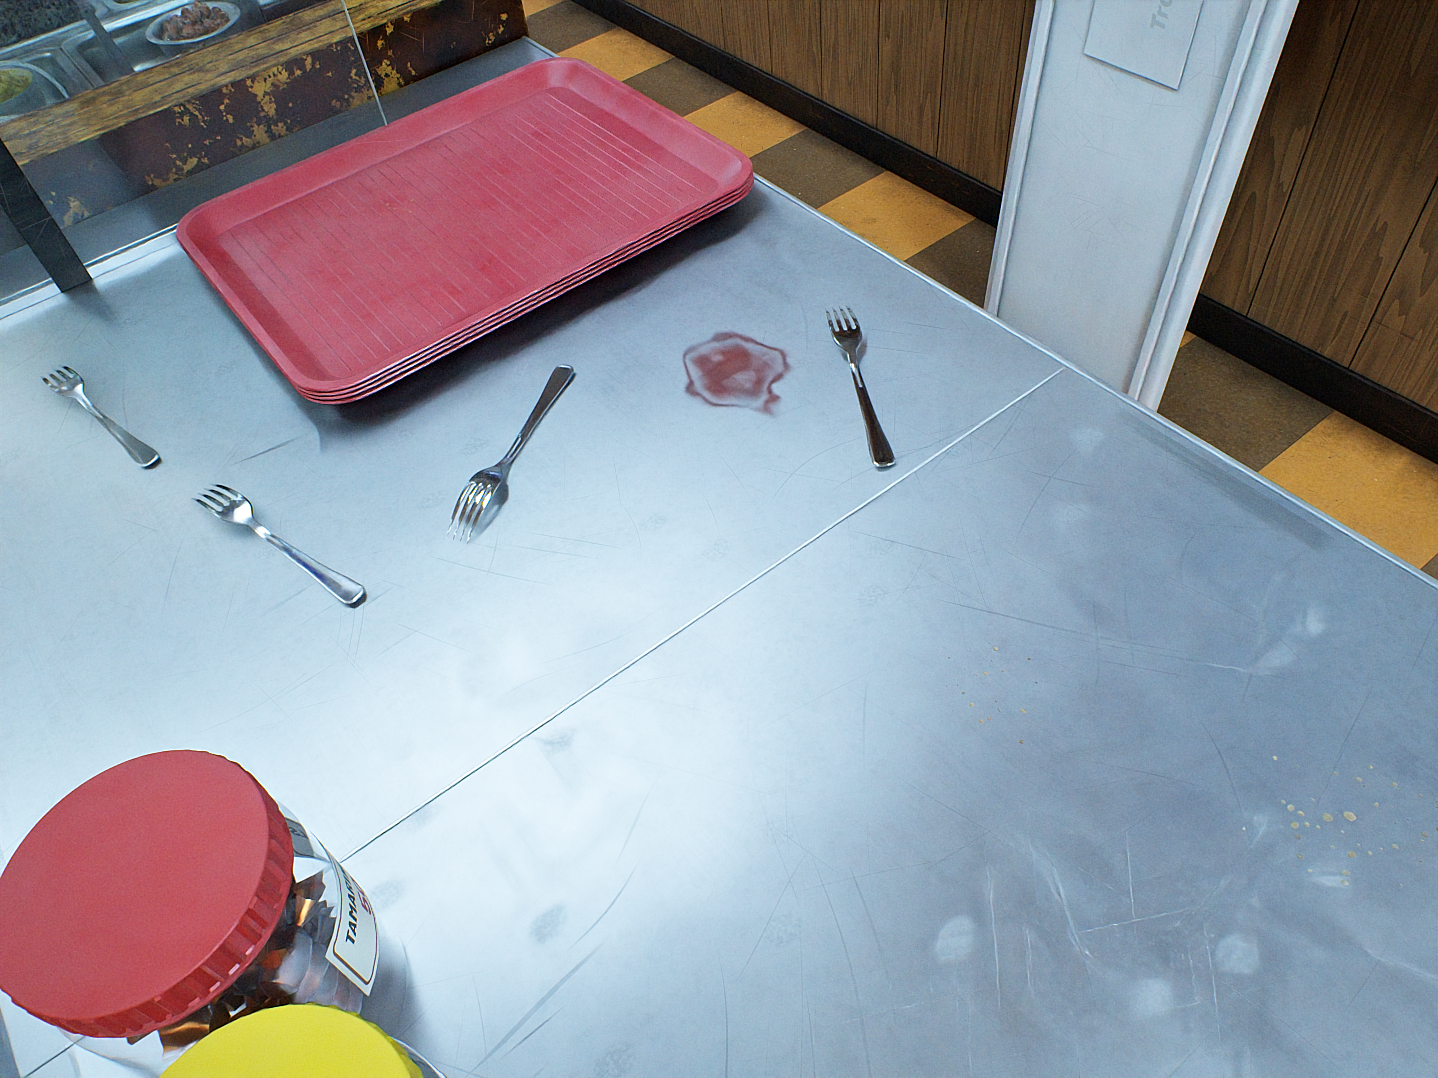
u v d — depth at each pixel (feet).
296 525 2.537
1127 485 2.375
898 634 2.175
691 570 2.334
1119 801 1.900
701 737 2.063
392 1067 1.189
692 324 2.889
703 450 2.572
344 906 1.572
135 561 2.510
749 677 2.141
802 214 3.178
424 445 2.676
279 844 1.425
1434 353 5.931
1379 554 2.193
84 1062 1.775
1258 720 1.976
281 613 2.365
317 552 2.474
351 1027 1.222
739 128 9.481
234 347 3.015
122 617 2.401
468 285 3.012
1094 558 2.253
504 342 2.915
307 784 2.078
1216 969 1.703
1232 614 2.131
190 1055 1.218
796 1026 1.707
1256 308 6.700
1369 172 5.695
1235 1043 1.631
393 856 1.962
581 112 3.602
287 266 3.161
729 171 3.223
